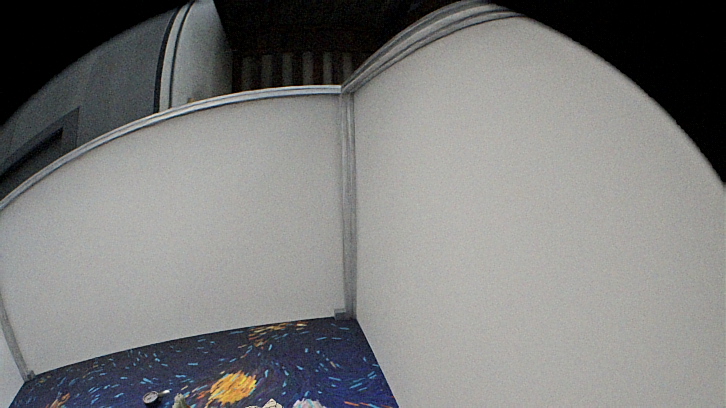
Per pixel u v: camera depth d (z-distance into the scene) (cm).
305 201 101.9
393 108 50.0
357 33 167.1
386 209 74.3
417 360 74.8
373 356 113.2
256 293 123.0
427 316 65.0
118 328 118.0
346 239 110.8
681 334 13.8
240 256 111.7
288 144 85.3
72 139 56.5
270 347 119.1
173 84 68.1
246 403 96.9
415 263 65.2
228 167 87.2
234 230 104.4
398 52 32.0
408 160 53.7
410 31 21.4
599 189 16.9
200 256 108.1
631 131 8.5
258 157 86.9
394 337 88.9
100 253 94.6
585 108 11.5
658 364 17.0
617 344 21.6
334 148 88.9
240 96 65.3
